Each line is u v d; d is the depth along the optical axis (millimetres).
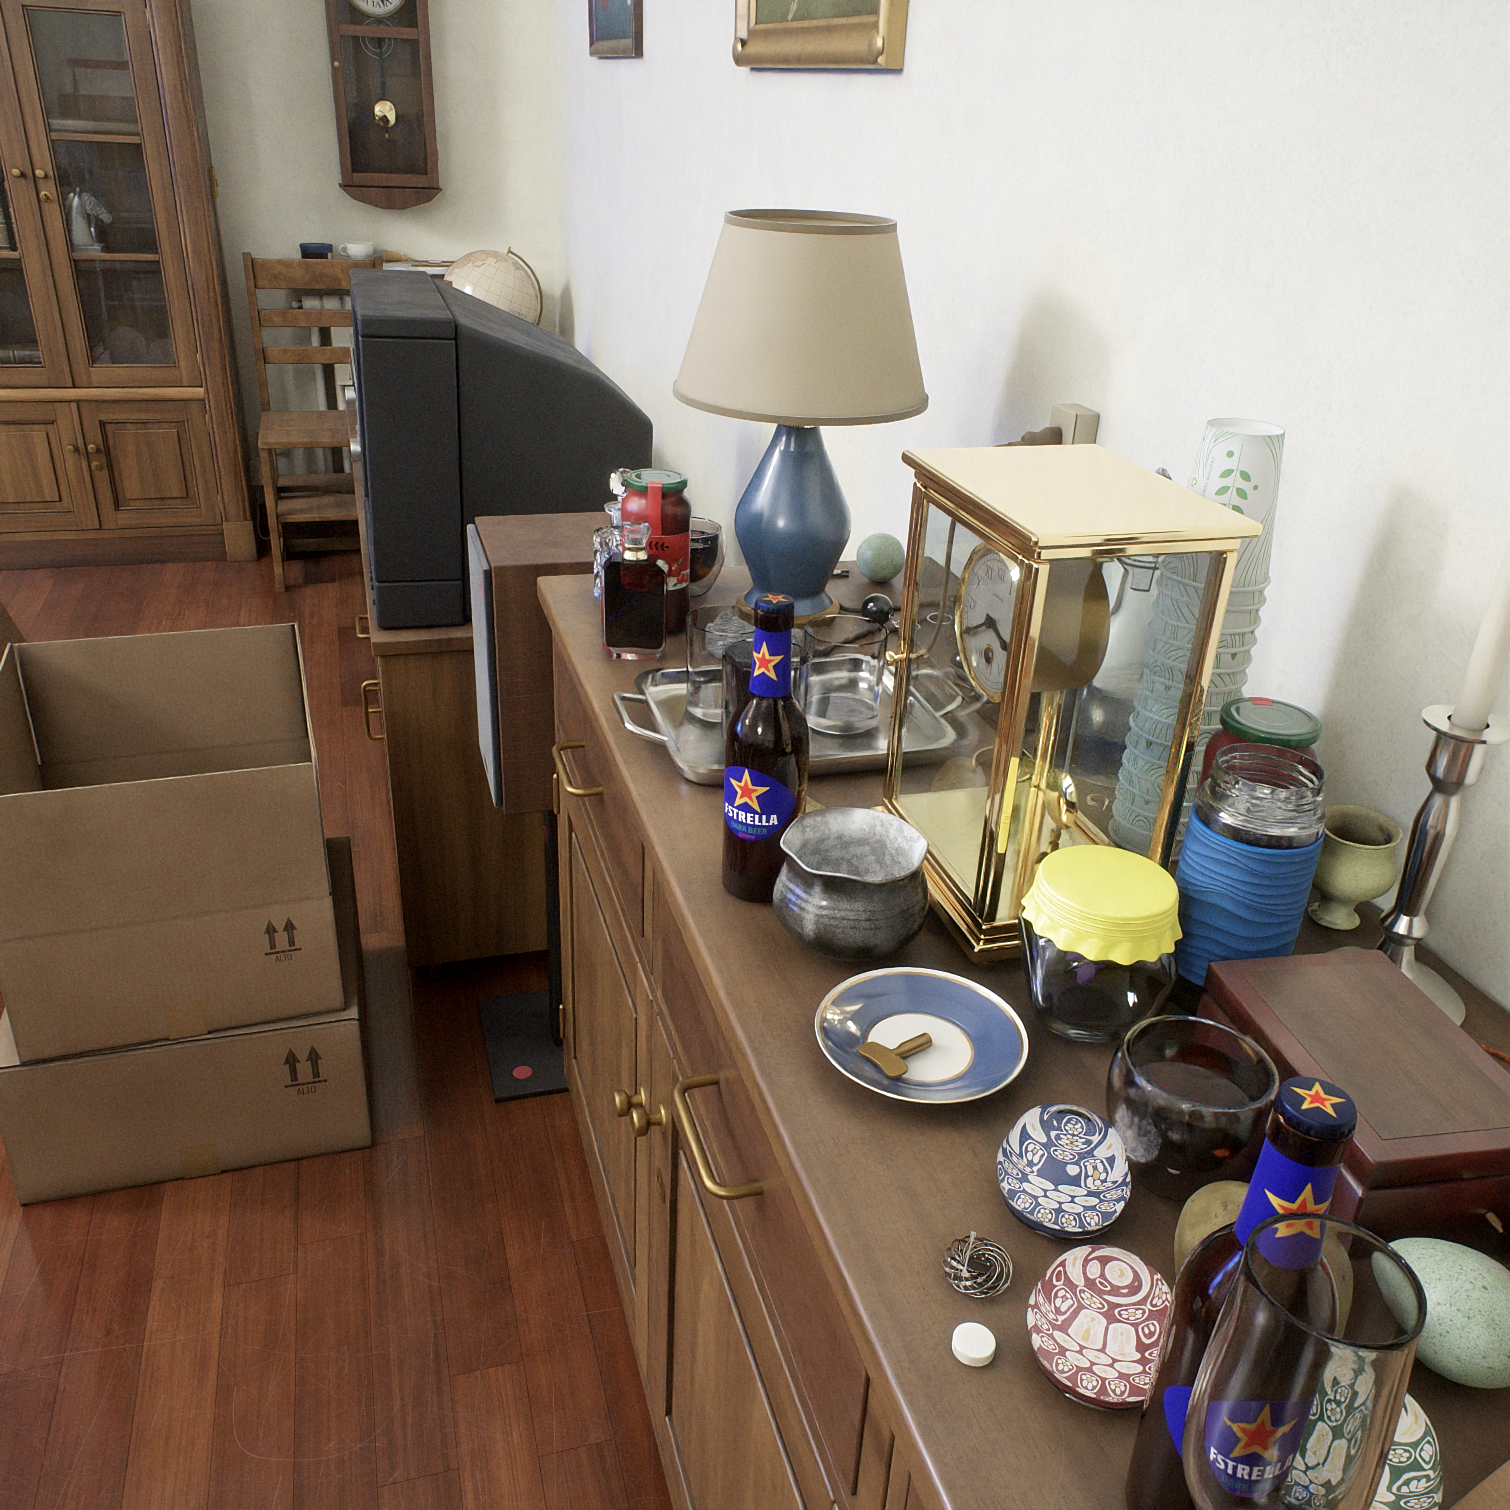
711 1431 1127
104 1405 1594
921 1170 742
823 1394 773
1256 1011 762
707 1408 1135
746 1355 976
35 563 4136
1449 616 934
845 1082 805
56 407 3960
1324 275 1021
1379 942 898
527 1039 2207
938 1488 576
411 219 4317
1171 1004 889
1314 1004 770
